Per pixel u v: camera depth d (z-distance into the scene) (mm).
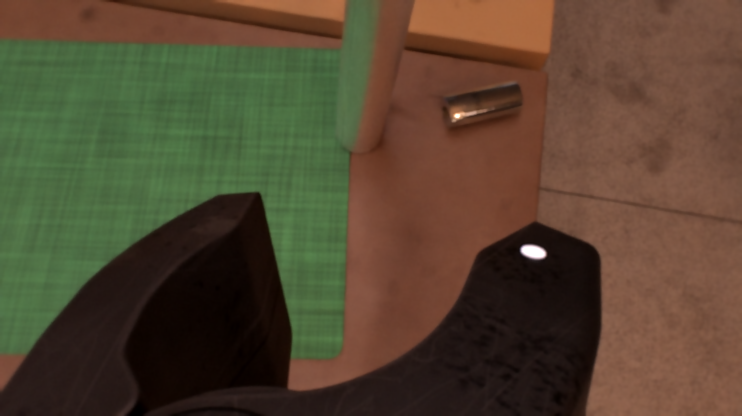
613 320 1316
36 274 425
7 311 415
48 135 465
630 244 1381
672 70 1555
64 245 433
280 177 456
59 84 481
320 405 80
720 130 1494
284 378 171
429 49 531
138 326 100
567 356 87
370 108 391
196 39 502
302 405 81
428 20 514
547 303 100
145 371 101
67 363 91
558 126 1489
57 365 91
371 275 431
